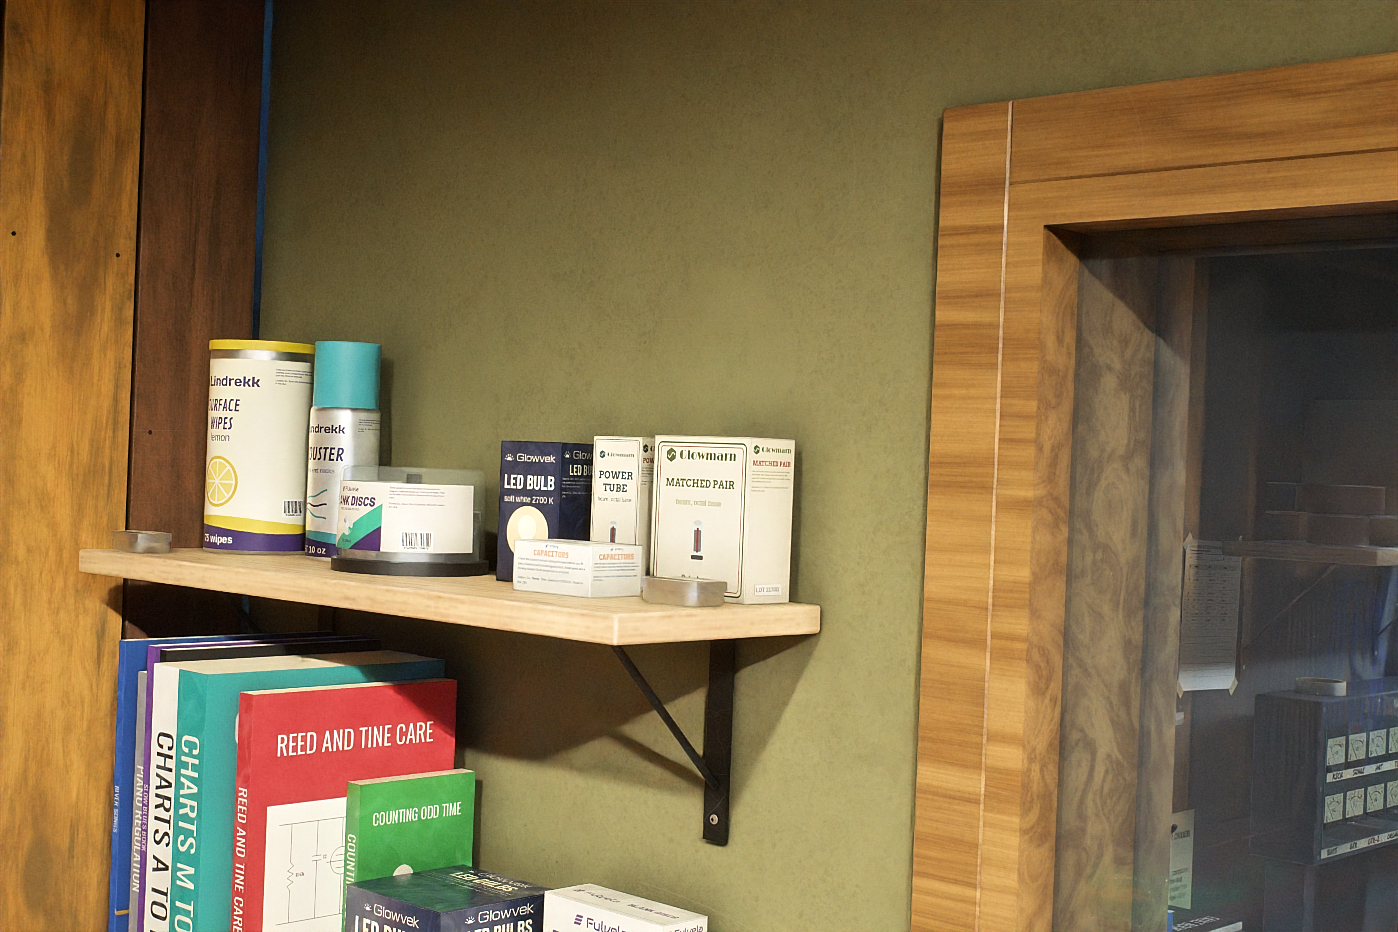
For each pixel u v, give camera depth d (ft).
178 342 6.263
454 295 5.754
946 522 4.408
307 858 5.204
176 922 5.119
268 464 5.889
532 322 5.500
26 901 5.934
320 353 5.769
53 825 5.993
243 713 5.093
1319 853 11.126
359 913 5.157
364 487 5.208
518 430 5.532
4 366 5.825
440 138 5.820
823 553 4.714
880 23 4.629
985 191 4.354
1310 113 3.807
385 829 5.311
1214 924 8.036
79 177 5.986
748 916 4.858
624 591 4.703
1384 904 13.492
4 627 5.852
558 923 5.033
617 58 5.277
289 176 6.384
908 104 4.563
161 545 5.772
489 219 5.647
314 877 5.223
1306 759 11.131
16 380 5.855
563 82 5.432
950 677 4.389
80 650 6.041
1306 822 11.121
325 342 5.755
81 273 6.002
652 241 5.163
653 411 5.144
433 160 5.841
